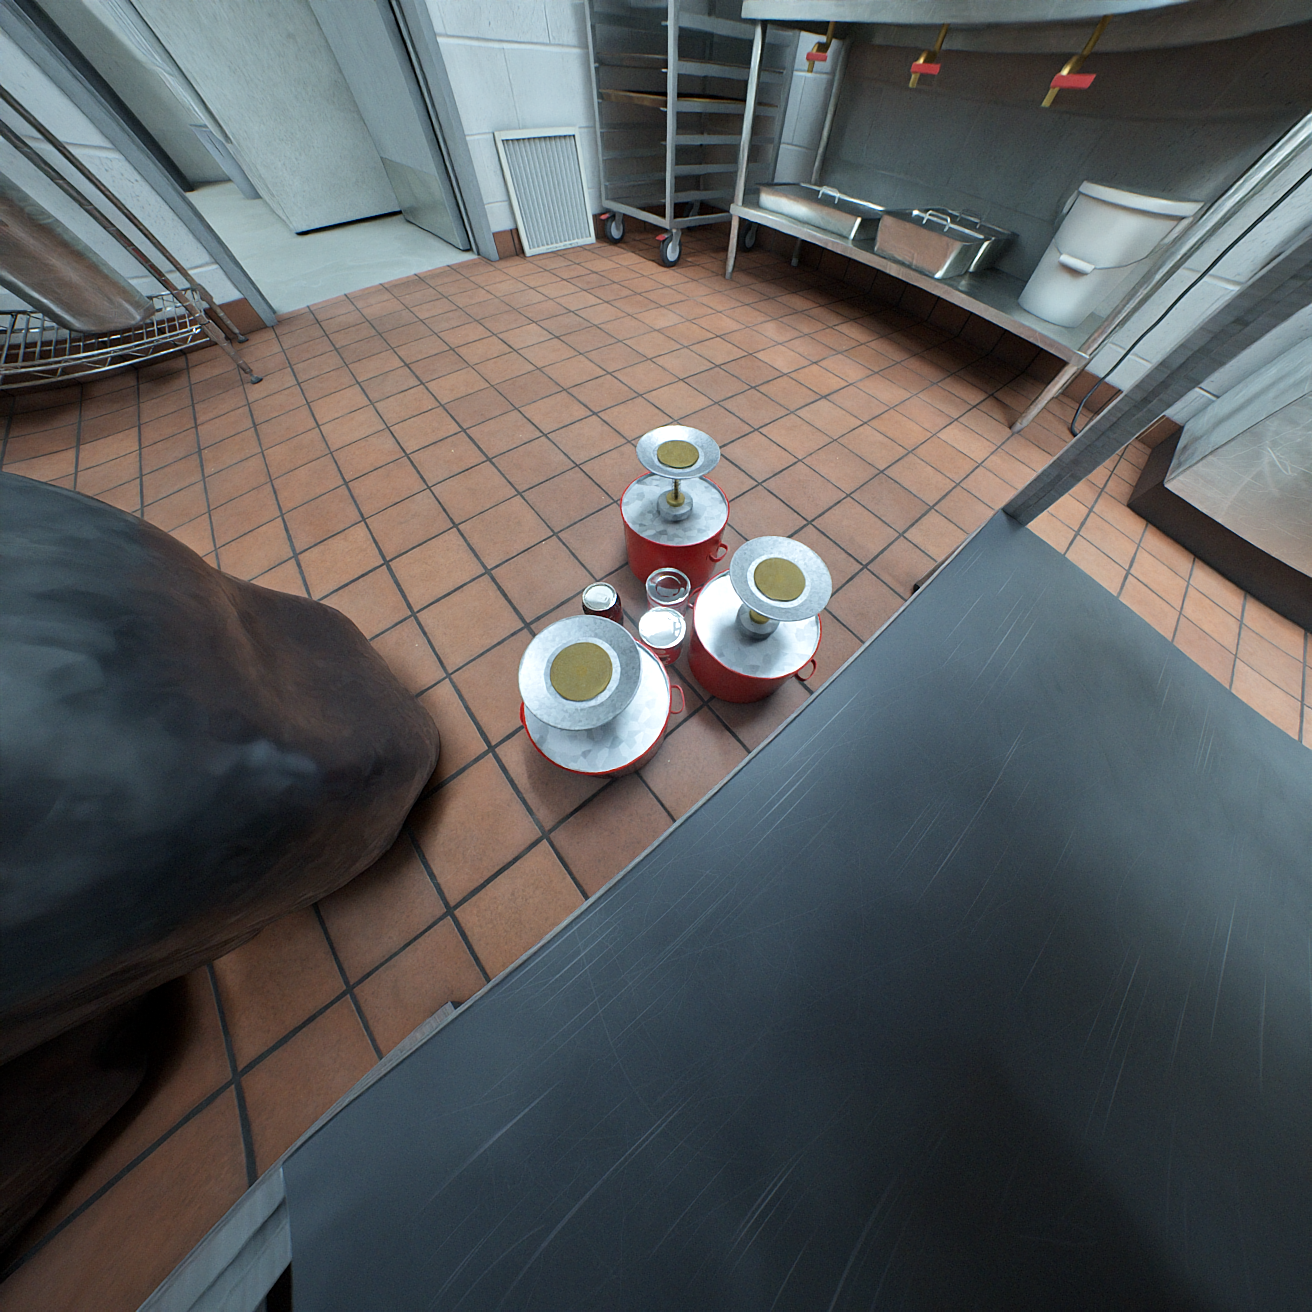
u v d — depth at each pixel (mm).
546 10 1001
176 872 164
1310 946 257
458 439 848
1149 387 309
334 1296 164
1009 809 305
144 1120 318
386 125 1301
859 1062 222
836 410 986
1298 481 615
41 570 151
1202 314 844
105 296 748
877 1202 187
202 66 1238
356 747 302
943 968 249
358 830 295
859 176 1229
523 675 334
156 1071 333
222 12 1210
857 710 343
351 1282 165
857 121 1125
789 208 1125
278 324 1146
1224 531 762
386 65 1057
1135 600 737
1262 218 686
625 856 476
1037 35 793
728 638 487
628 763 400
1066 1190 191
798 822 295
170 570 213
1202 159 744
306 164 1500
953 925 263
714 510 594
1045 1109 208
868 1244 179
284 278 1364
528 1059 216
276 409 897
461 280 1330
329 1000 376
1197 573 798
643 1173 191
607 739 418
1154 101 748
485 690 569
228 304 1032
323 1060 349
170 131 2108
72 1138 272
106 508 202
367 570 662
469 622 623
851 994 241
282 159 1450
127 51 1944
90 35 1893
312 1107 330
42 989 140
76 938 138
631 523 571
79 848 132
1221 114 713
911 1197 188
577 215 1481
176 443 825
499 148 1165
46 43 746
